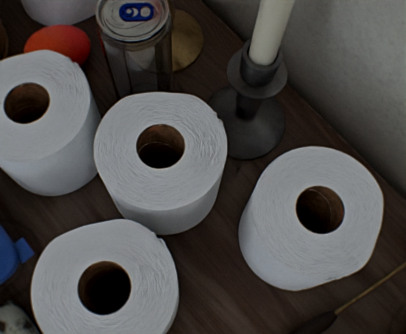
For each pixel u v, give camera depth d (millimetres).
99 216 455
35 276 337
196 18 539
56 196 461
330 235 354
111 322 328
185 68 514
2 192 460
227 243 450
